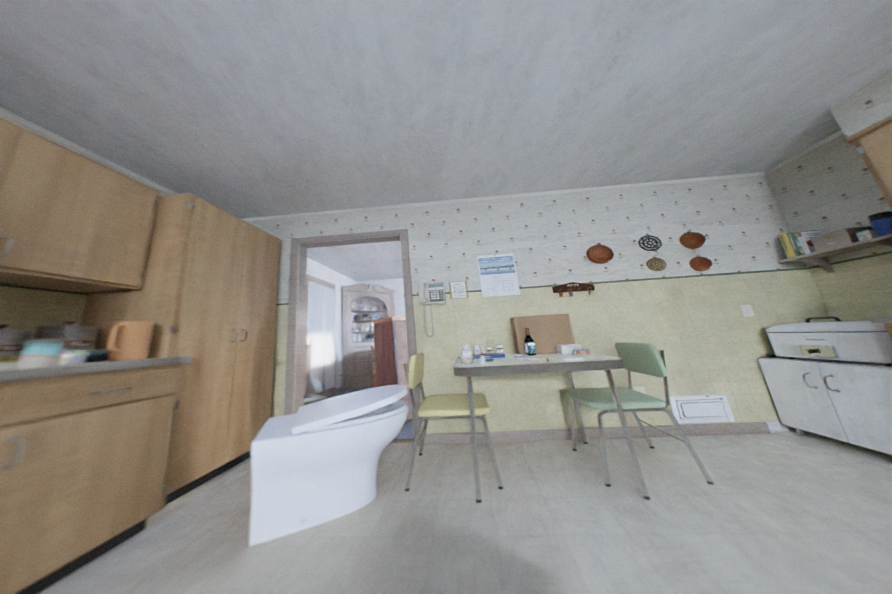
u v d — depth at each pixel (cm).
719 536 92.8
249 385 177.3
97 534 93.5
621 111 145.8
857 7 102.6
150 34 98.0
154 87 117.7
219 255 166.5
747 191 212.7
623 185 221.2
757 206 209.2
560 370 125.6
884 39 115.3
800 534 91.7
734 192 213.3
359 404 127.2
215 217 166.9
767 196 210.5
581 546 92.0
